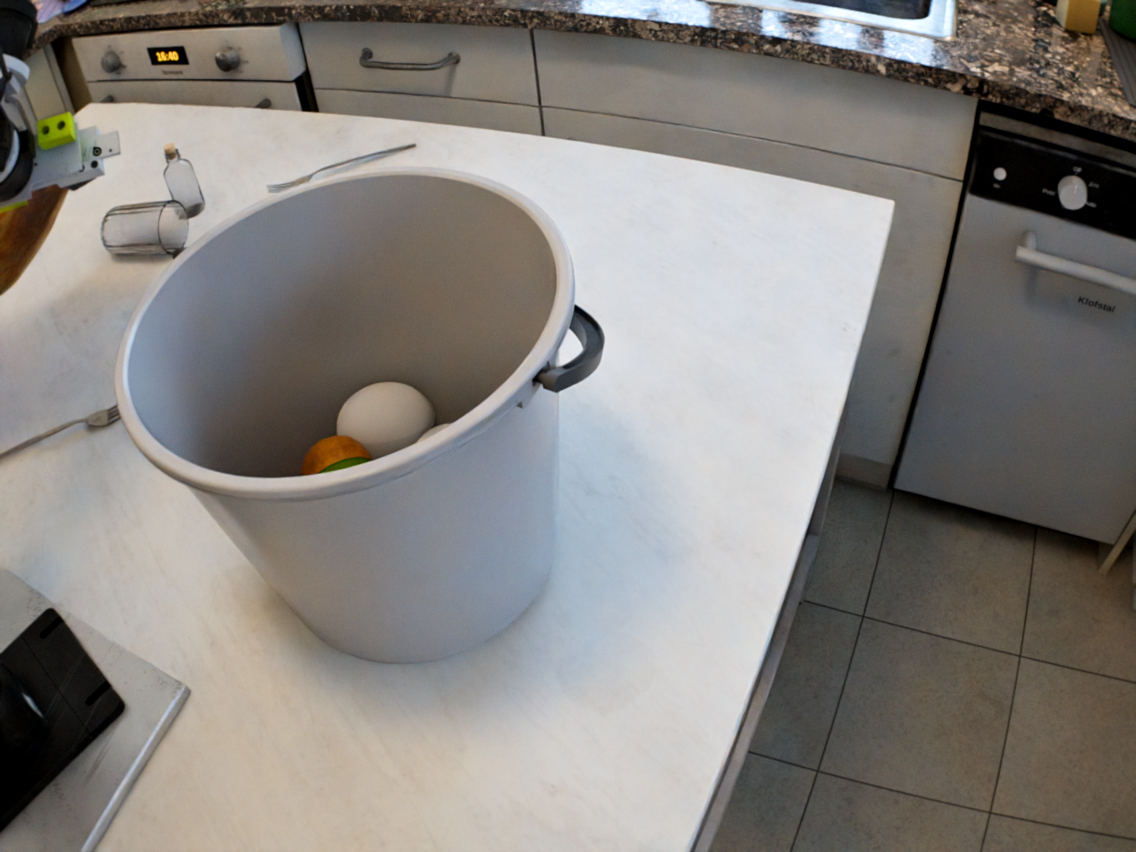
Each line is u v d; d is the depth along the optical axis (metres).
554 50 1.173
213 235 0.556
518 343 0.629
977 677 1.361
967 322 1.206
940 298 1.262
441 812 0.528
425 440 0.416
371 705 0.583
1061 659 1.358
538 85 1.235
